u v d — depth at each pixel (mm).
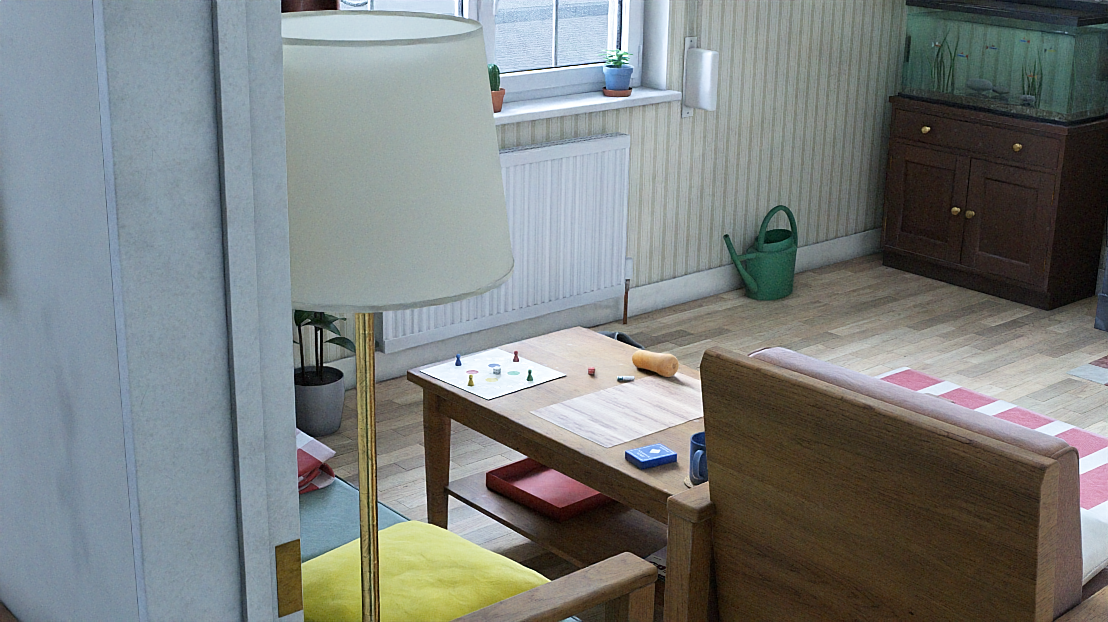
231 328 1354
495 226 1595
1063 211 5689
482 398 3529
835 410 2363
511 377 3661
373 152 1480
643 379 3670
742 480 2592
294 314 4302
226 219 1322
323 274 1500
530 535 3538
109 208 1270
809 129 6075
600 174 5224
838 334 5480
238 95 1298
